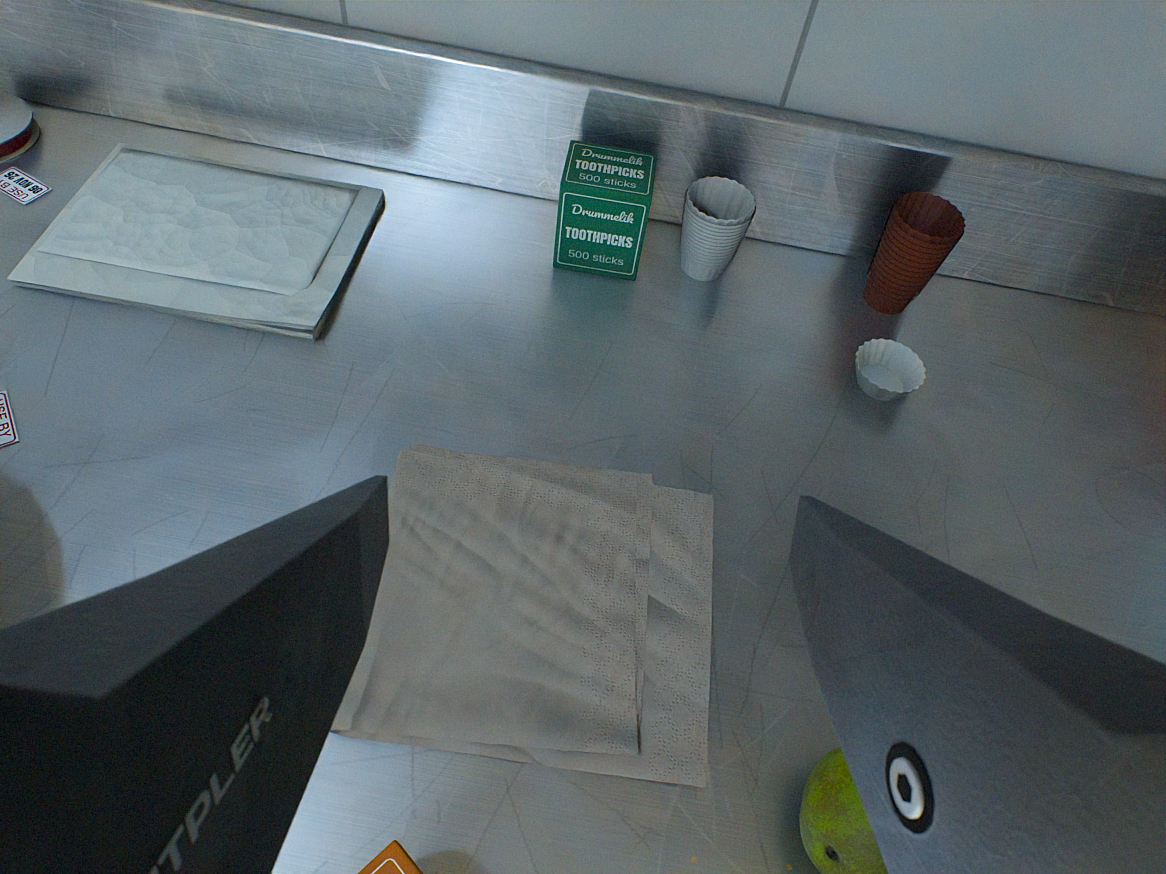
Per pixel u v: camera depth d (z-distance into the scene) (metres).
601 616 0.430
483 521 0.456
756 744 0.404
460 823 0.369
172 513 0.443
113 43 0.583
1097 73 0.510
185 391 0.491
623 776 0.386
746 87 0.552
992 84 0.525
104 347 0.504
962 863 0.072
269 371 0.507
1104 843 0.057
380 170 0.632
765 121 0.553
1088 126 0.536
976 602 0.077
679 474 0.494
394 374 0.516
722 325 0.573
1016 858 0.066
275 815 0.080
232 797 0.071
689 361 0.549
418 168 0.627
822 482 0.502
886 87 0.537
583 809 0.378
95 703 0.052
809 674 0.428
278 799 0.081
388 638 0.408
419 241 0.590
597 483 0.479
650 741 0.397
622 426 0.511
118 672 0.056
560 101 0.565
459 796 0.375
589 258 0.577
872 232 0.609
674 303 0.581
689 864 0.369
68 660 0.057
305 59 0.570
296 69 0.577
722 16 0.518
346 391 0.504
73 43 0.588
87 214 0.558
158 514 0.442
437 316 0.549
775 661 0.430
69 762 0.051
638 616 0.433
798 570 0.109
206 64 0.585
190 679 0.063
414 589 0.427
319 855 0.355
